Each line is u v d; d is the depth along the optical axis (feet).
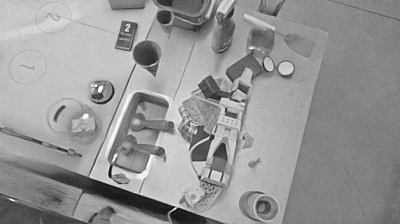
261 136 2.826
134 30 3.215
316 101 6.041
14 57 3.150
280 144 2.810
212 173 1.891
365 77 6.195
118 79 3.113
